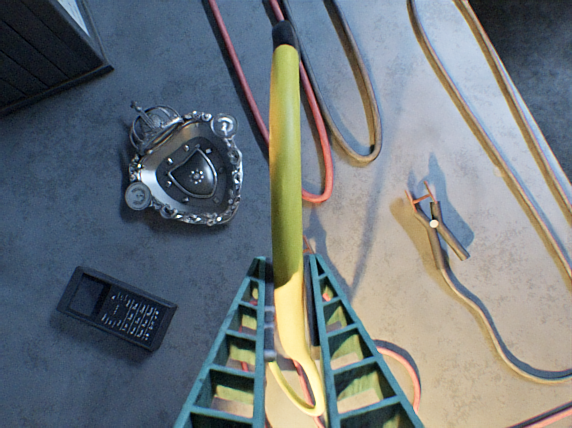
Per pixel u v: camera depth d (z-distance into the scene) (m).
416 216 0.460
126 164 0.494
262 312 0.102
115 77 0.510
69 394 0.459
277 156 0.105
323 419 0.446
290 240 0.106
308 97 0.491
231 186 0.476
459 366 0.449
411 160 0.482
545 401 0.441
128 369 0.460
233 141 0.479
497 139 0.482
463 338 0.452
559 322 0.451
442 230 0.453
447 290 0.460
